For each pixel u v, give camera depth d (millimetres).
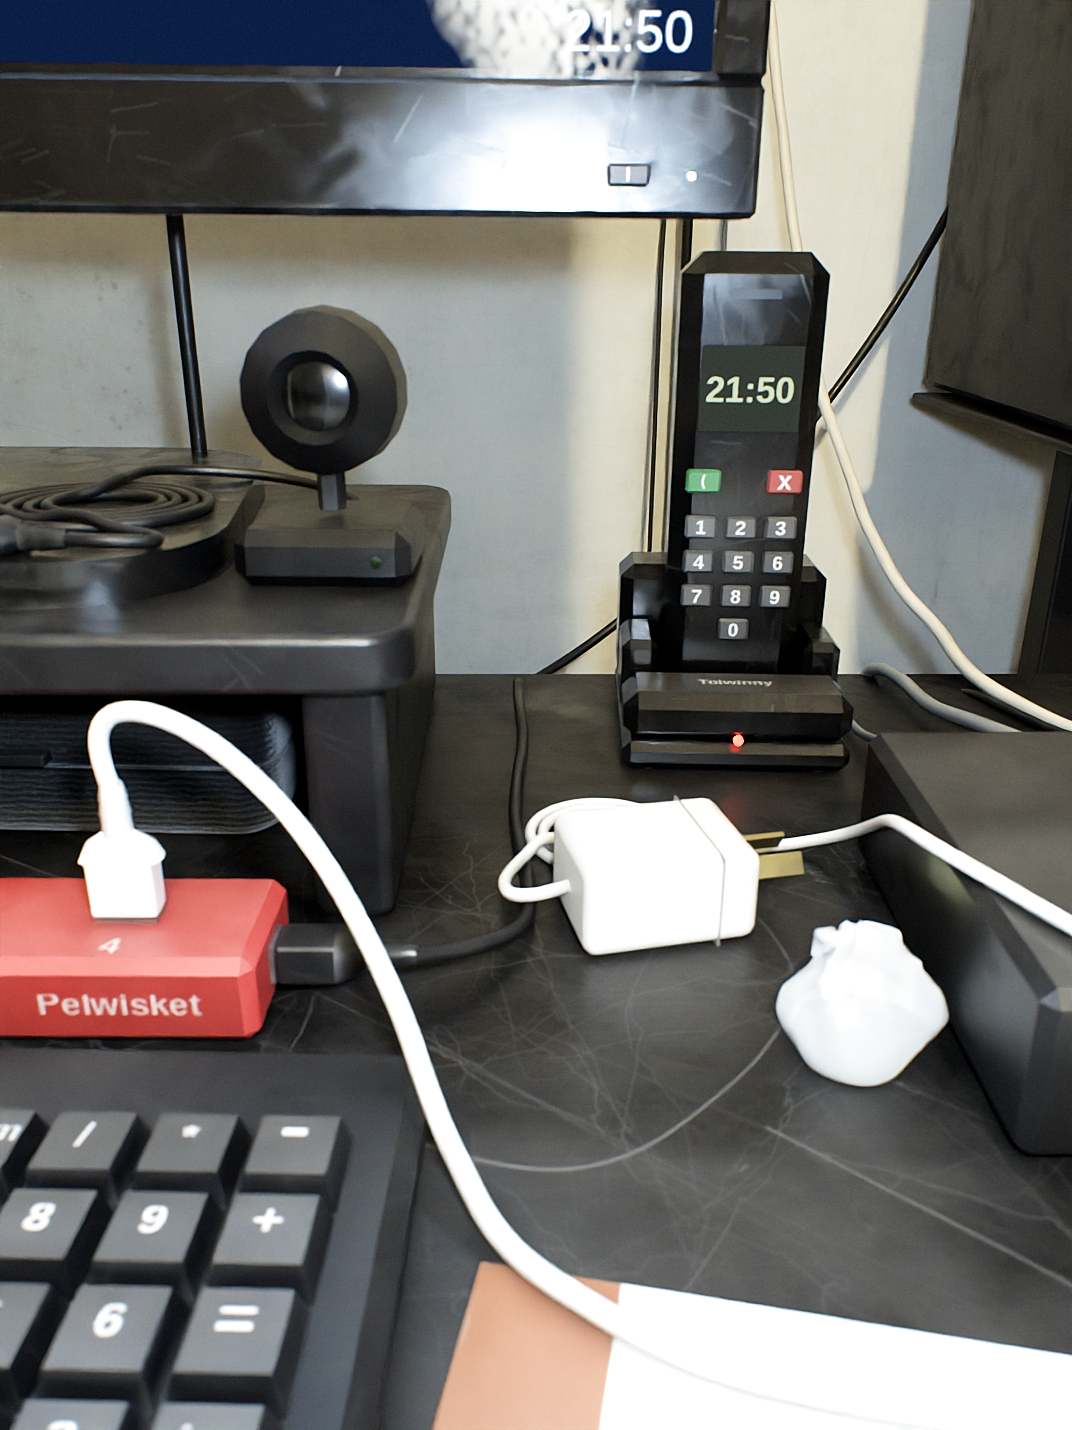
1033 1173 225
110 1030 254
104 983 250
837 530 833
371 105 311
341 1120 207
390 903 309
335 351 287
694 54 311
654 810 315
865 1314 195
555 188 319
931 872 274
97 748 249
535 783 391
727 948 298
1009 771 302
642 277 765
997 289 585
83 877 329
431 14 306
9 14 304
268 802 235
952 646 495
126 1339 164
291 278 760
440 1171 224
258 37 307
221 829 350
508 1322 192
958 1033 257
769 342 373
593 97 311
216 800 345
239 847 347
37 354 774
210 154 314
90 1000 251
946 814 279
